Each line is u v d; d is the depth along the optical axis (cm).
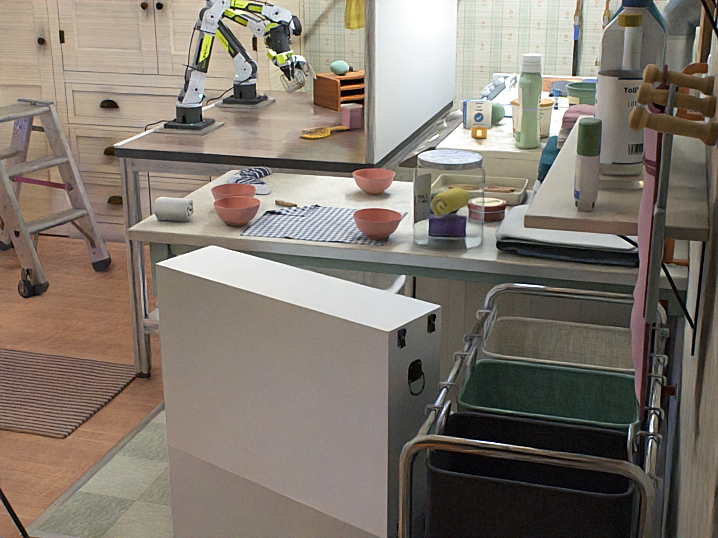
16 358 403.2
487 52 512.0
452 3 430.0
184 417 231.2
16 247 468.0
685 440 157.4
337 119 408.0
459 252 240.4
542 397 205.0
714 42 200.9
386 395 191.9
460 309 321.8
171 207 262.3
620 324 309.1
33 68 528.9
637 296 125.0
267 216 268.5
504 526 164.8
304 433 208.2
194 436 230.6
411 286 332.8
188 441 232.4
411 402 198.3
